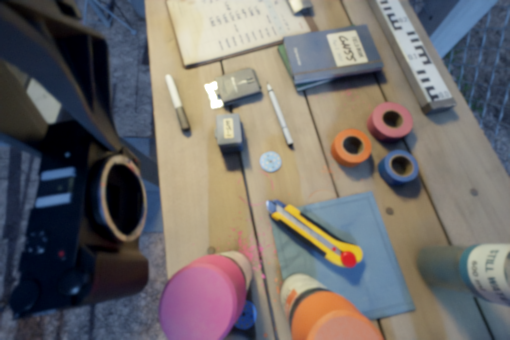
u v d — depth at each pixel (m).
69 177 0.148
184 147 0.464
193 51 0.532
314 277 0.385
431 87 0.468
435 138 0.461
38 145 0.156
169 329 0.172
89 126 0.149
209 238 0.409
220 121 0.433
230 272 0.200
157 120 0.485
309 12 0.567
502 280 0.248
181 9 0.574
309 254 0.396
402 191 0.429
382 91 0.500
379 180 0.436
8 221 1.200
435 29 0.714
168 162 0.455
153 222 1.171
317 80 0.490
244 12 0.568
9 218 1.205
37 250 0.129
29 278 0.128
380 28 0.551
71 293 0.121
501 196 0.423
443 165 0.443
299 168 0.446
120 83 1.457
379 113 0.449
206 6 0.576
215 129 0.443
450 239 0.403
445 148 0.454
